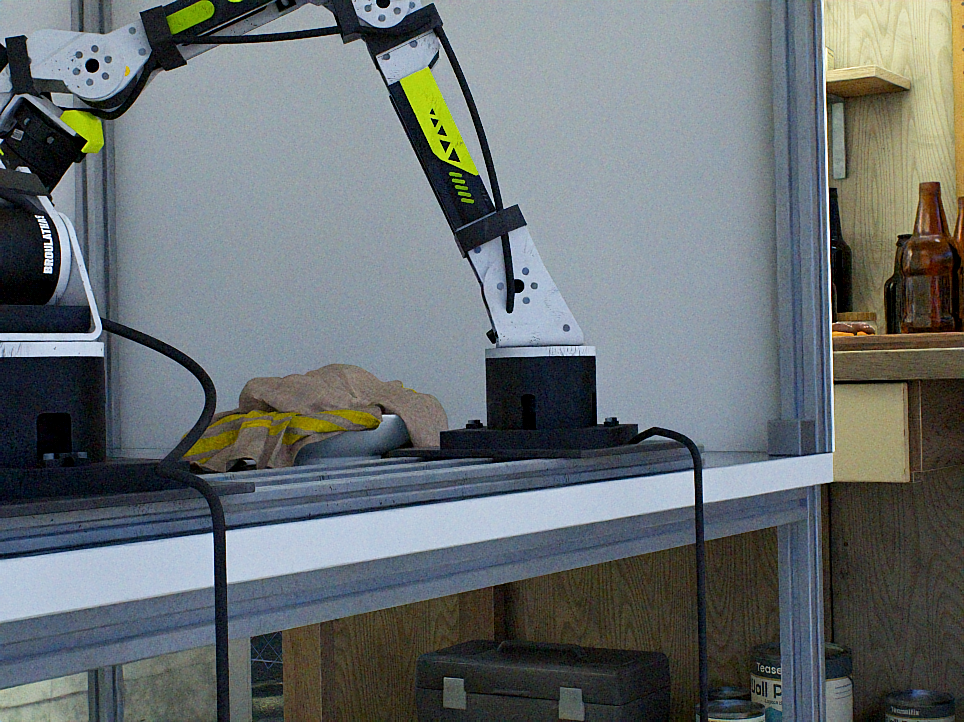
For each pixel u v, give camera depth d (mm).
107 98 1372
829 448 1698
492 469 1198
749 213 1757
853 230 2875
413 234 2005
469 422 1410
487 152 1362
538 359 1358
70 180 2274
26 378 894
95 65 1378
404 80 1370
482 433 1345
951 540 2783
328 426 1560
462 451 1338
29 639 838
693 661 3053
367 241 2044
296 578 1011
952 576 2782
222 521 857
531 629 3249
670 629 3079
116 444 2279
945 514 2788
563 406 1361
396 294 2020
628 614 3128
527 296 1371
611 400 1852
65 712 2971
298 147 2105
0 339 895
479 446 1346
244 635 971
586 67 1867
